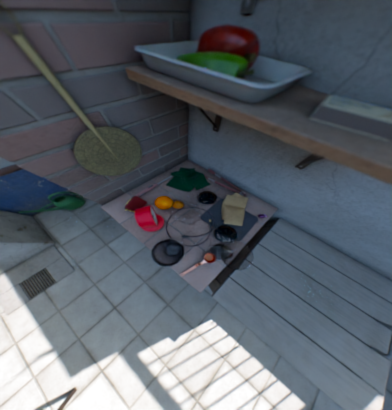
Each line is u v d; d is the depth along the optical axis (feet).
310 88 0.839
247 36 0.621
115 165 1.413
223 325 3.230
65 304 3.267
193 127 1.724
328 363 1.275
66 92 0.775
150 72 0.819
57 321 3.099
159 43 0.909
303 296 1.552
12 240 3.038
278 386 2.773
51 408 2.475
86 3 0.623
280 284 1.643
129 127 1.237
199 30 0.943
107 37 0.742
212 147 1.802
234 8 0.773
